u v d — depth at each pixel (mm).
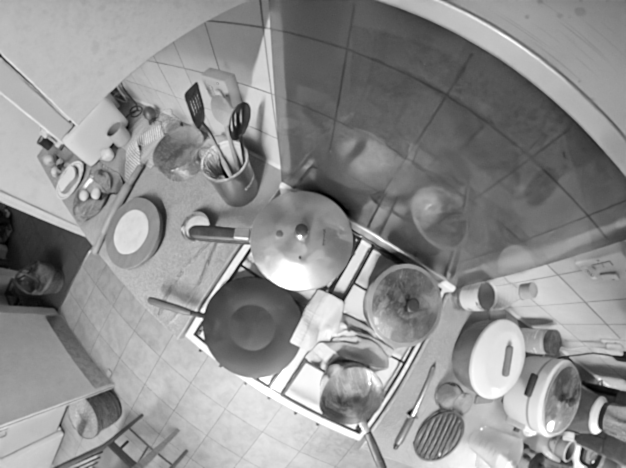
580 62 91
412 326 451
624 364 292
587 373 468
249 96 453
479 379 408
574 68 99
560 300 356
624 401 263
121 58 121
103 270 1451
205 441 1123
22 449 573
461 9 111
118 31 103
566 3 67
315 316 554
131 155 702
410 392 505
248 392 1261
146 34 125
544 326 490
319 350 535
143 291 568
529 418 347
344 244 469
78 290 1385
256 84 406
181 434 1123
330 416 409
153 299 503
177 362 1293
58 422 909
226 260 604
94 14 79
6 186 630
